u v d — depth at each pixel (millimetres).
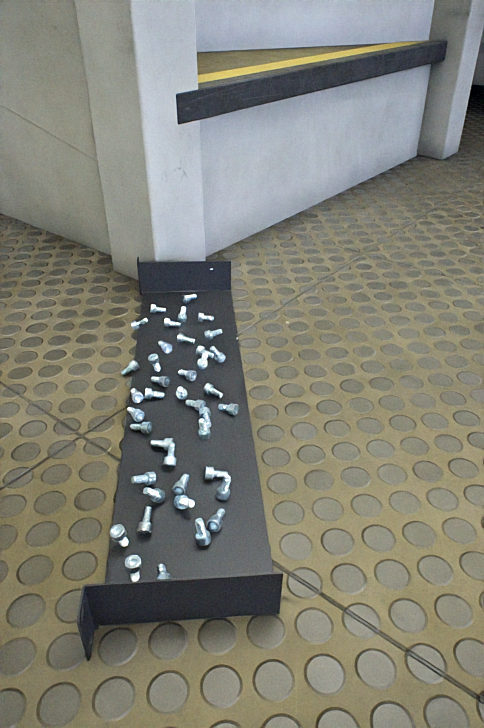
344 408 517
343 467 454
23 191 878
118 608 332
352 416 507
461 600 357
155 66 587
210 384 528
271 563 378
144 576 369
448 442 478
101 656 329
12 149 846
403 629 341
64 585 367
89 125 709
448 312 664
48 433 490
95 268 770
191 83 633
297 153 886
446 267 767
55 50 687
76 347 605
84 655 329
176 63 607
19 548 391
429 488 435
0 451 472
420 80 1131
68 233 851
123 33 563
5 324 646
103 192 696
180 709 304
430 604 355
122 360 584
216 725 298
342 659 326
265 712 303
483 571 374
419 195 1021
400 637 337
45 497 430
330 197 1014
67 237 858
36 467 456
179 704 307
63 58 684
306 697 309
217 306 675
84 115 706
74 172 775
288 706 305
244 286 723
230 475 445
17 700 309
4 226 903
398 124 1124
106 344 609
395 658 327
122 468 450
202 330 628
